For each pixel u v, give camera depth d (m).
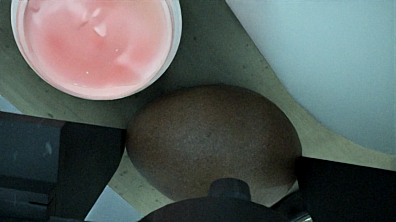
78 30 0.166
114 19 0.164
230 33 0.212
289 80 0.085
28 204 0.127
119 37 0.168
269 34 0.084
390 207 0.133
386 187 0.136
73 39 0.167
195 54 0.215
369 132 0.078
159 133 0.184
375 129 0.075
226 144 0.177
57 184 0.134
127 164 0.241
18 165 0.132
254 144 0.178
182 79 0.220
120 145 0.194
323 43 0.071
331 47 0.070
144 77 0.172
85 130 0.150
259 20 0.088
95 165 0.167
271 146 0.181
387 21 0.061
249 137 0.179
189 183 0.182
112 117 0.226
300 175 0.203
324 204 0.175
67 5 0.160
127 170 0.242
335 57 0.071
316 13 0.070
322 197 0.177
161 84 0.221
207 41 0.212
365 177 0.148
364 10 0.063
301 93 0.084
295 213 0.251
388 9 0.060
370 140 0.081
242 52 0.217
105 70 0.174
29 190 0.127
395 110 0.067
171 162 0.182
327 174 0.175
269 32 0.084
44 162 0.132
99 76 0.176
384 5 0.061
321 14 0.070
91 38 0.167
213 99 0.187
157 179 0.189
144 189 0.250
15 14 0.163
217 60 0.217
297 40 0.076
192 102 0.187
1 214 0.128
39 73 0.167
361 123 0.077
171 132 0.182
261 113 0.185
